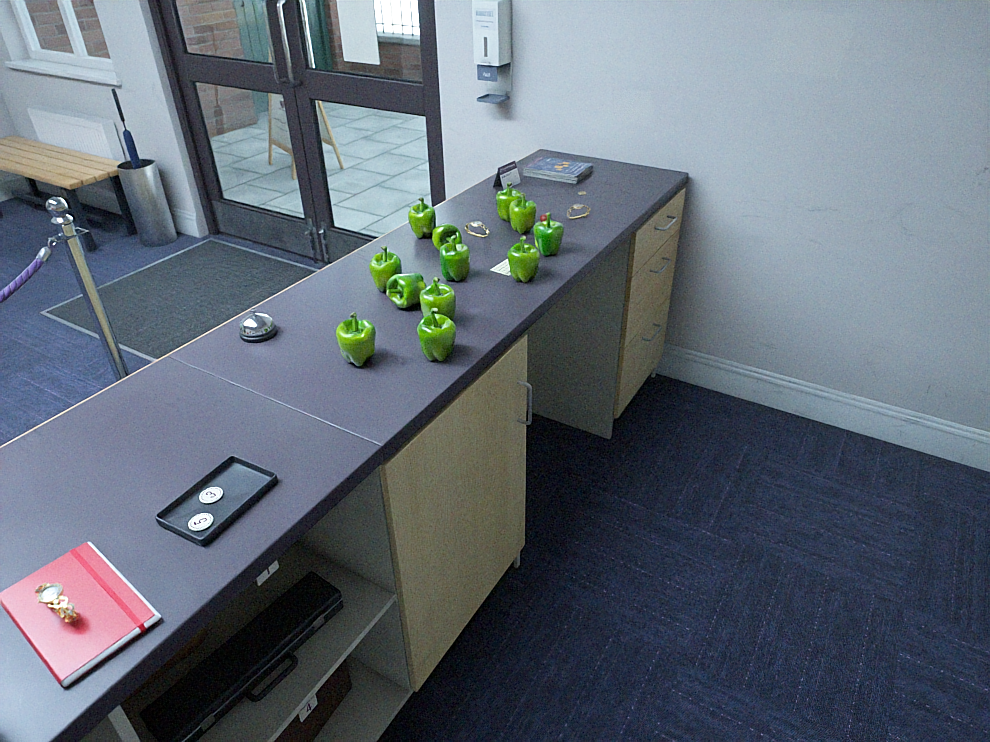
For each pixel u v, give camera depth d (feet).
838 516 7.640
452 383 4.738
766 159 7.850
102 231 14.577
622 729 5.709
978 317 7.514
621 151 8.694
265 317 5.229
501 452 5.750
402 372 4.847
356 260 6.372
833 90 7.180
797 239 8.103
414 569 4.983
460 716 5.816
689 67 7.797
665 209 7.846
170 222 13.916
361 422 4.386
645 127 8.388
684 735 5.662
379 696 5.626
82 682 2.939
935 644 6.322
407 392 4.648
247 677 4.283
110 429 4.357
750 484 8.072
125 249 13.800
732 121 7.840
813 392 8.874
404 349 5.095
